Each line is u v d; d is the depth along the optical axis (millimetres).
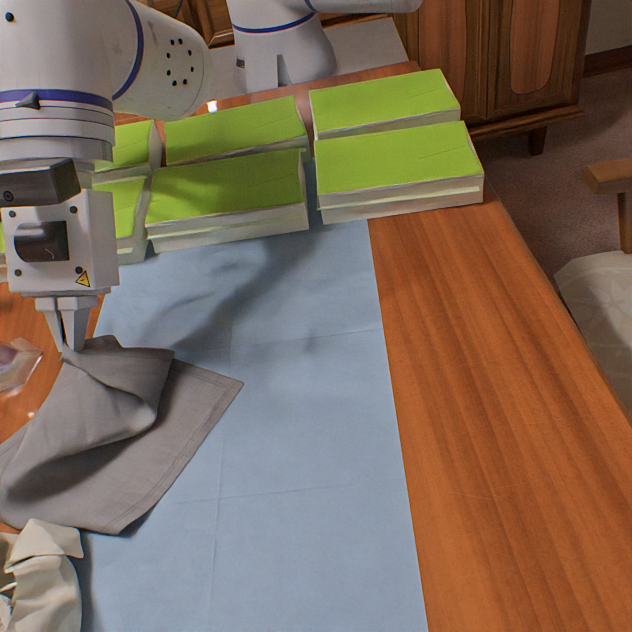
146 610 463
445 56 1772
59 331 555
